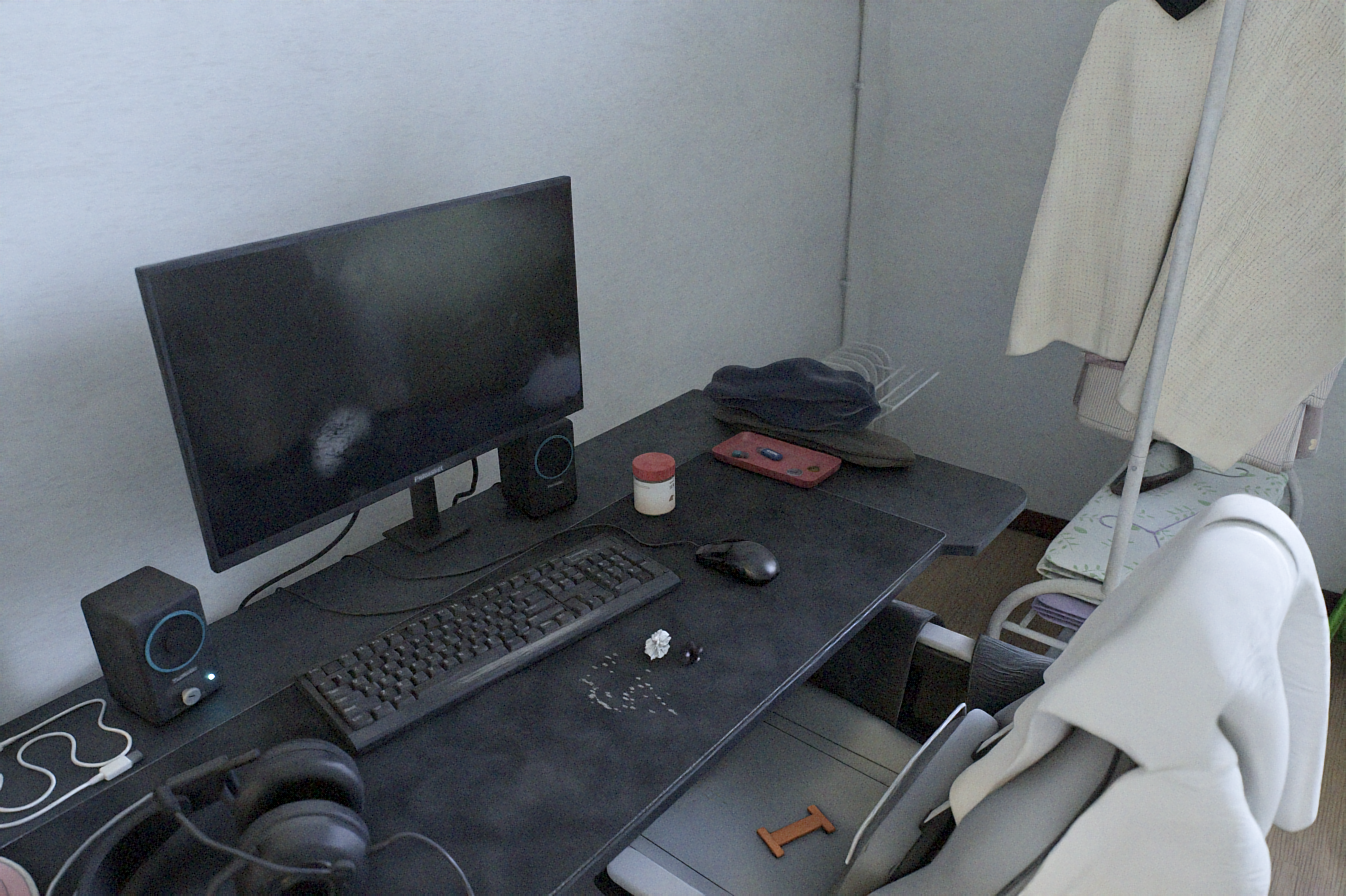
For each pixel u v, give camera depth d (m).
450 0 1.374
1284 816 0.863
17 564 1.080
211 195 1.159
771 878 1.209
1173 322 1.504
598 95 1.674
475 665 1.091
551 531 1.399
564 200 1.240
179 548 1.235
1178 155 1.490
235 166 1.175
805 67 2.222
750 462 1.570
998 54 2.404
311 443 1.051
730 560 1.272
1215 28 1.413
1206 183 1.416
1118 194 1.577
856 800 1.320
